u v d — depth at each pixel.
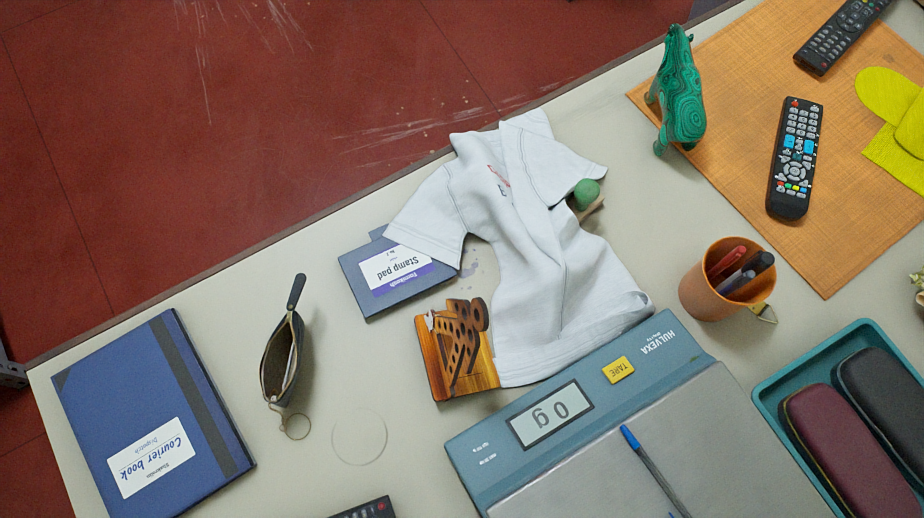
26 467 1.464
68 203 1.698
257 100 1.810
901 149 0.817
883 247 0.774
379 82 1.831
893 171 0.806
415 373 0.724
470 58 1.860
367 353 0.732
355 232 0.785
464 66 1.850
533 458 0.654
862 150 0.821
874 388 0.672
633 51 0.880
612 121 0.840
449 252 0.757
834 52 0.849
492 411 0.709
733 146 0.823
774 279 0.664
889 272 0.766
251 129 1.777
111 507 0.660
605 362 0.696
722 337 0.738
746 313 0.748
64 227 1.674
